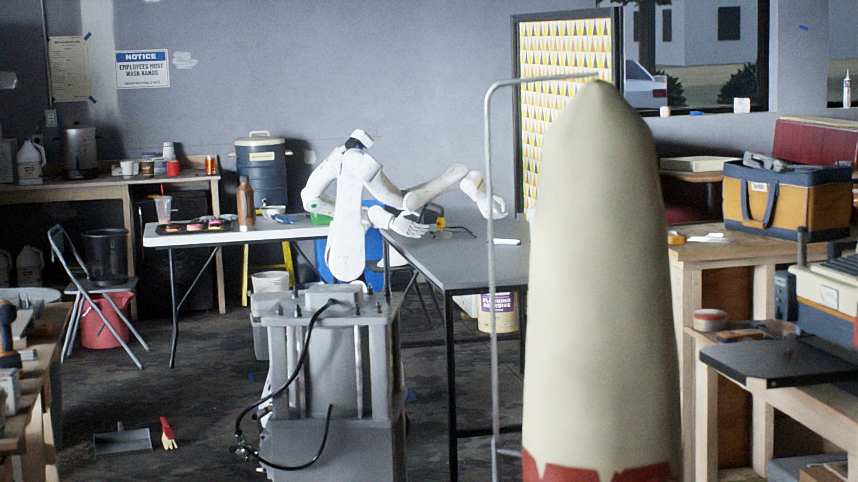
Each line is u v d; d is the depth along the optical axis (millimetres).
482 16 9010
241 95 8786
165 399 6448
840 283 3383
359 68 8907
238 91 8778
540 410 2687
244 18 8710
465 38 9012
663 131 9390
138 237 8228
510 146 9194
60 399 5684
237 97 8783
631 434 2624
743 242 4850
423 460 5391
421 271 5467
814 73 9539
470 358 7041
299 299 4601
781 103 9528
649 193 2618
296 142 8905
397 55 8942
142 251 8204
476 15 9002
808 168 4835
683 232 5133
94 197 8148
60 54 8523
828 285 3427
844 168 4793
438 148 9098
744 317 4966
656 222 2628
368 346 4379
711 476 4169
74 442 5804
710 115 9439
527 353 2776
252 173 8494
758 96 9720
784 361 3370
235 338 7708
